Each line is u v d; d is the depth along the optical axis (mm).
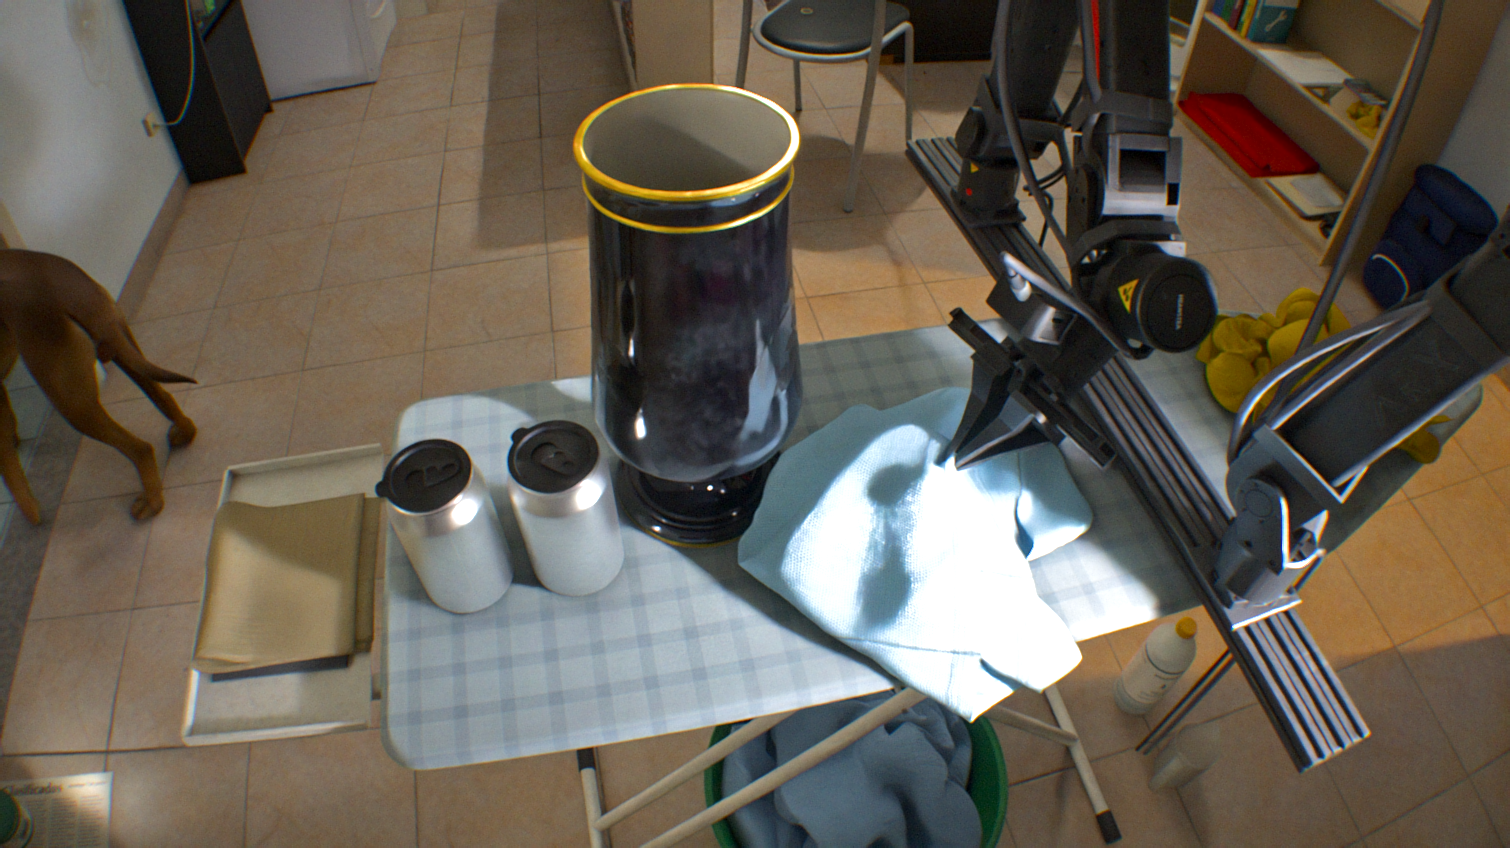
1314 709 523
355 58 2853
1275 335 728
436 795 1293
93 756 1255
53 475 1679
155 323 2041
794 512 634
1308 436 475
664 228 439
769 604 603
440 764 518
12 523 1577
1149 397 724
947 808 1130
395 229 2321
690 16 2453
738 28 3269
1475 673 1446
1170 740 1390
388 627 576
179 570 1542
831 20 2244
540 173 2518
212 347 1983
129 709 1328
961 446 629
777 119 483
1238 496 521
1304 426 475
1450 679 1441
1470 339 363
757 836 1181
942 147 991
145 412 1825
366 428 1821
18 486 1509
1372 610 1563
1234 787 1324
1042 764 1366
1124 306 544
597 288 500
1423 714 1394
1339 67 2435
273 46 2722
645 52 2504
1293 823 1271
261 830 1217
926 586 580
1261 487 503
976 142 813
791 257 513
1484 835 1211
